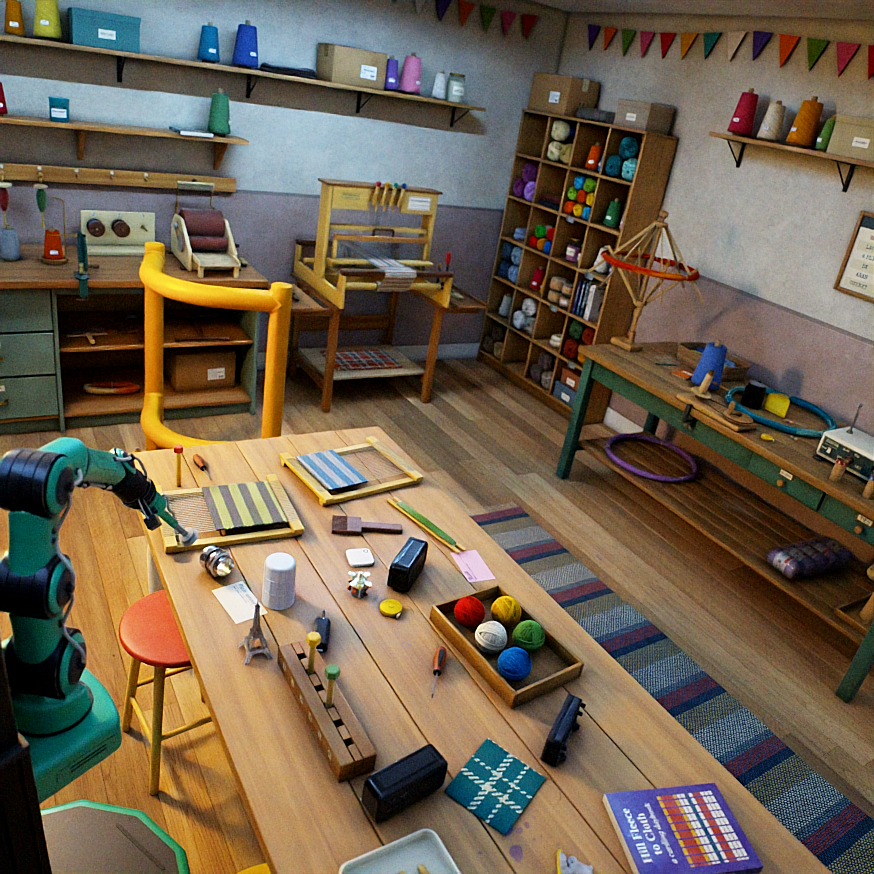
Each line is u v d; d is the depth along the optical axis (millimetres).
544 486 3869
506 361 5298
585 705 1390
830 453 2799
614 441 3953
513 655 1456
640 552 3422
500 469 3964
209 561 1606
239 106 3907
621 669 1574
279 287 2650
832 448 2790
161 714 1817
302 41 3926
